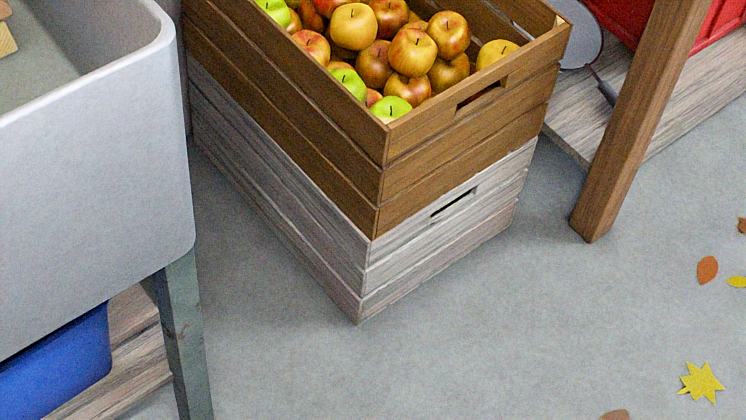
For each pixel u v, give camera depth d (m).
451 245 1.710
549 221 1.854
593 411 1.628
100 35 1.014
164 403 1.565
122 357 1.362
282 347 1.646
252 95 1.557
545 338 1.703
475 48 1.651
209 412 1.445
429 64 1.502
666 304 1.768
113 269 1.017
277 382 1.607
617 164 1.656
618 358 1.693
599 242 1.836
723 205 1.919
